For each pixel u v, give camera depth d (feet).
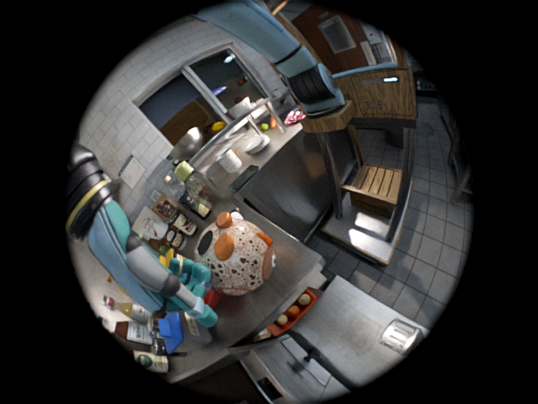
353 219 2.840
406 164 1.055
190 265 0.491
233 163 2.093
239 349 0.427
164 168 2.609
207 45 1.819
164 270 0.267
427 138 2.651
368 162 4.140
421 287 1.252
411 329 0.332
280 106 3.818
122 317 0.652
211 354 0.516
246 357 0.480
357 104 1.037
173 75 2.034
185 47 1.546
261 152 2.260
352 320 0.701
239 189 1.730
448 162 1.721
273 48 0.583
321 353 0.614
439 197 1.772
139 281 0.197
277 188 2.281
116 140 1.601
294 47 0.579
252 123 2.690
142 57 1.041
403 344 0.290
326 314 0.861
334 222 3.110
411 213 2.282
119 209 0.218
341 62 3.166
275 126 3.019
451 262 0.936
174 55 1.526
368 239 2.343
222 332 0.634
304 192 2.698
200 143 1.901
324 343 0.674
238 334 0.586
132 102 1.591
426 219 1.890
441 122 2.199
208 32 1.567
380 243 2.118
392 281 1.817
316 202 3.041
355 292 0.852
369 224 2.513
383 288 1.865
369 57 2.136
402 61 0.329
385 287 1.848
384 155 3.815
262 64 2.910
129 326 0.480
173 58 1.562
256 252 0.594
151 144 2.230
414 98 0.492
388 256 1.858
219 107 3.065
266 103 1.874
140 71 1.236
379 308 0.632
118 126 1.514
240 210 1.459
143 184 2.372
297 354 0.560
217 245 0.538
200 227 1.801
